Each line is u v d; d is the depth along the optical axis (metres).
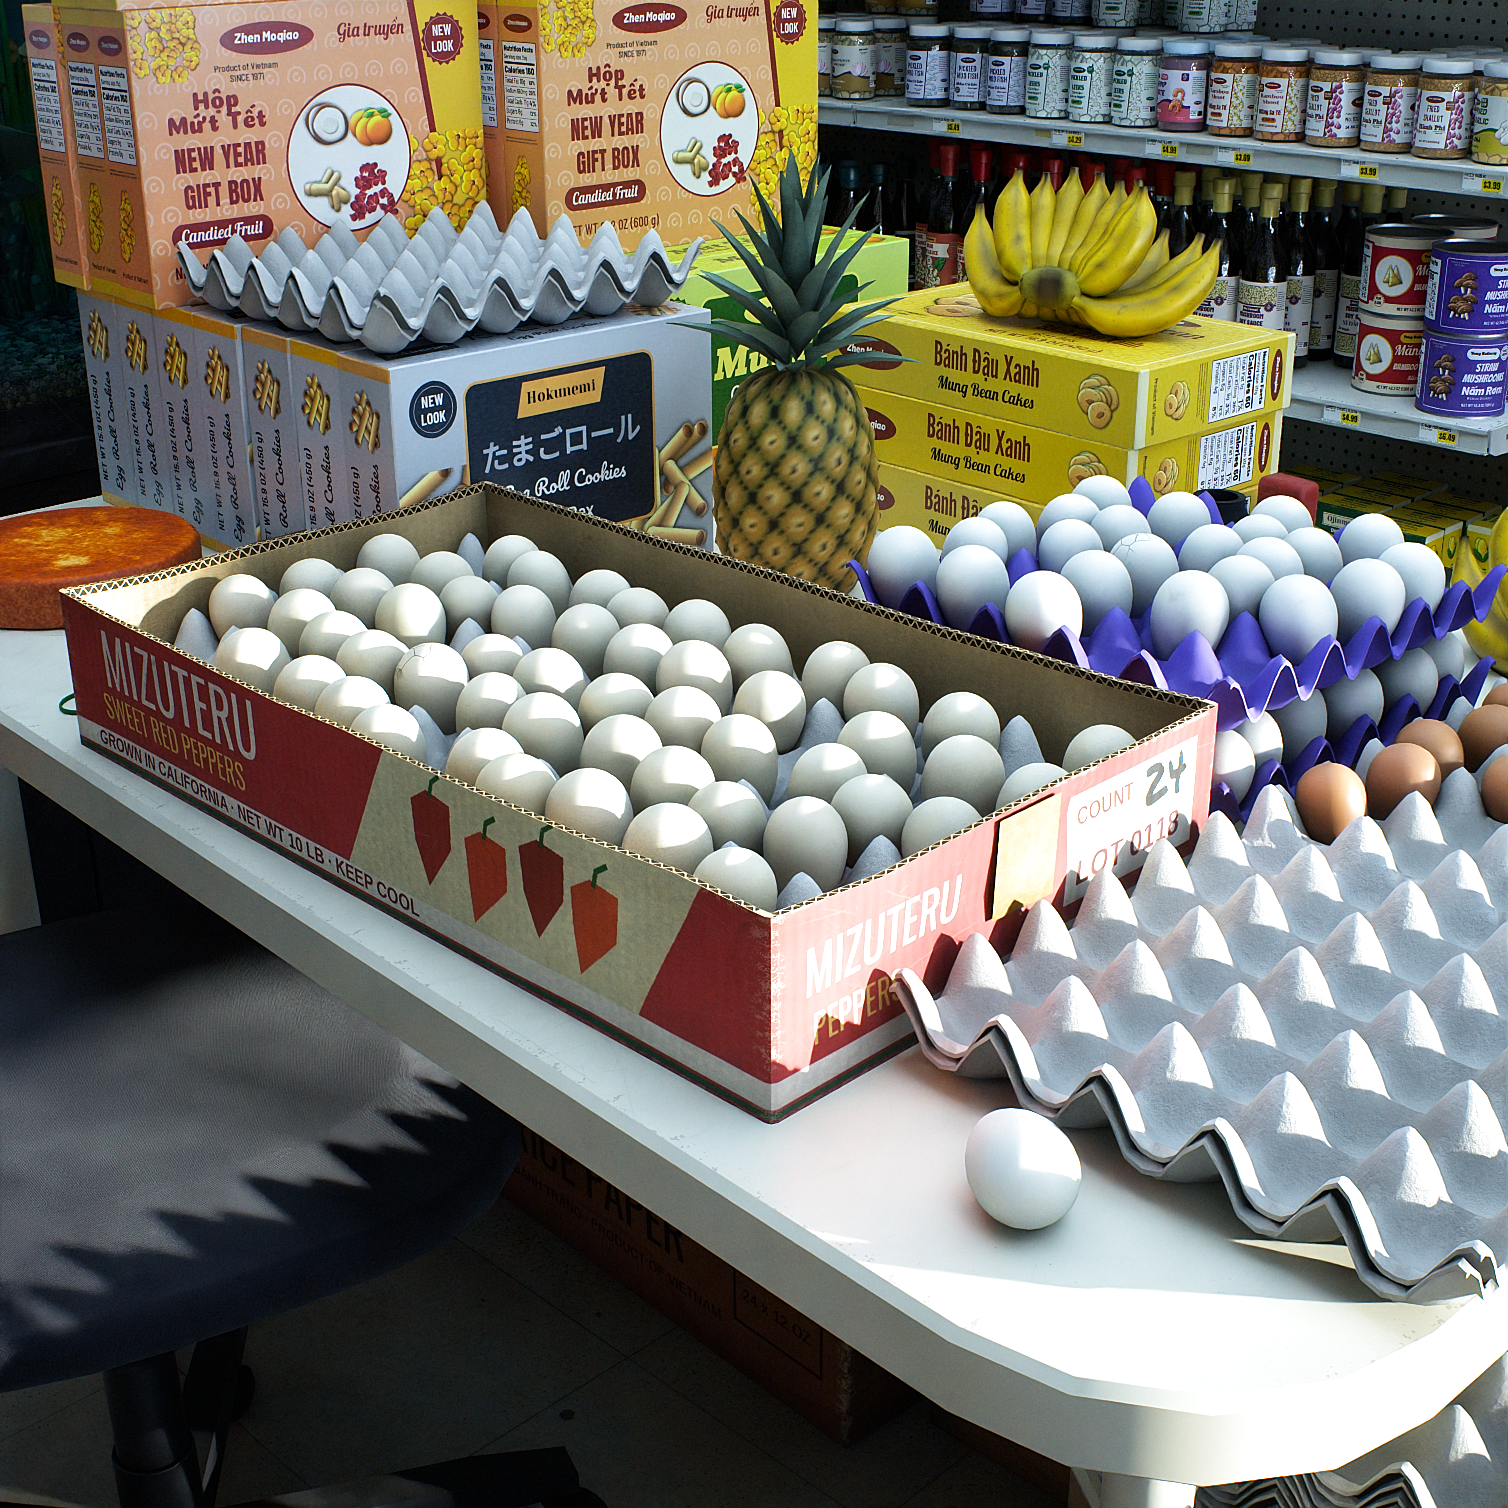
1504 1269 0.780
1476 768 1.230
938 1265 0.833
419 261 1.633
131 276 1.659
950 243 3.533
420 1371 1.879
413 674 1.216
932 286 3.573
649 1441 1.793
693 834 1.007
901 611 1.295
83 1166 1.230
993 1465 1.762
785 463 1.503
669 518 1.659
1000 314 1.650
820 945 0.915
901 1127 0.925
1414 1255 0.811
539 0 1.722
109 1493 1.733
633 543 1.416
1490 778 1.164
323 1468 1.763
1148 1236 0.849
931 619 1.302
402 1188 1.247
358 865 1.123
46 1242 1.172
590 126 1.796
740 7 1.870
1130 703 1.148
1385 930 1.023
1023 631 1.216
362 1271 1.220
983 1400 0.796
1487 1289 0.782
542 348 1.524
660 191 1.869
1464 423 2.910
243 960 1.463
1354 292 3.165
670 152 1.864
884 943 0.950
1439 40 3.176
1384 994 0.987
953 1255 0.839
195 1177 1.221
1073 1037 0.933
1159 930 1.061
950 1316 0.803
